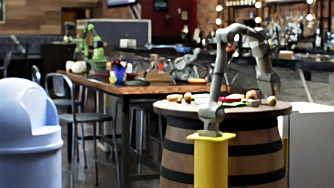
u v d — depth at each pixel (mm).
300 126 3863
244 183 3275
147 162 5664
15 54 18219
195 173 3073
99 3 20298
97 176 5841
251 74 7452
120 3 18254
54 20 19838
